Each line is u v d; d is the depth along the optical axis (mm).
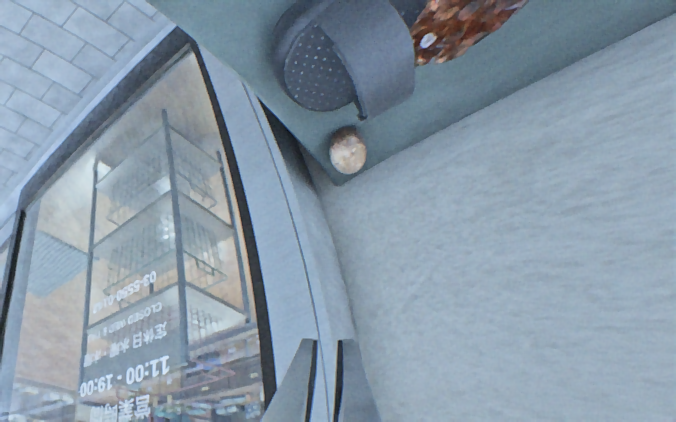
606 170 231
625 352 204
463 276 259
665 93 232
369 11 160
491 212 257
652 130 228
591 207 228
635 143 229
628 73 243
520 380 222
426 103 277
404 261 304
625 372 202
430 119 289
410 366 275
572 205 233
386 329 306
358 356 109
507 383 225
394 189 328
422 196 301
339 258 376
